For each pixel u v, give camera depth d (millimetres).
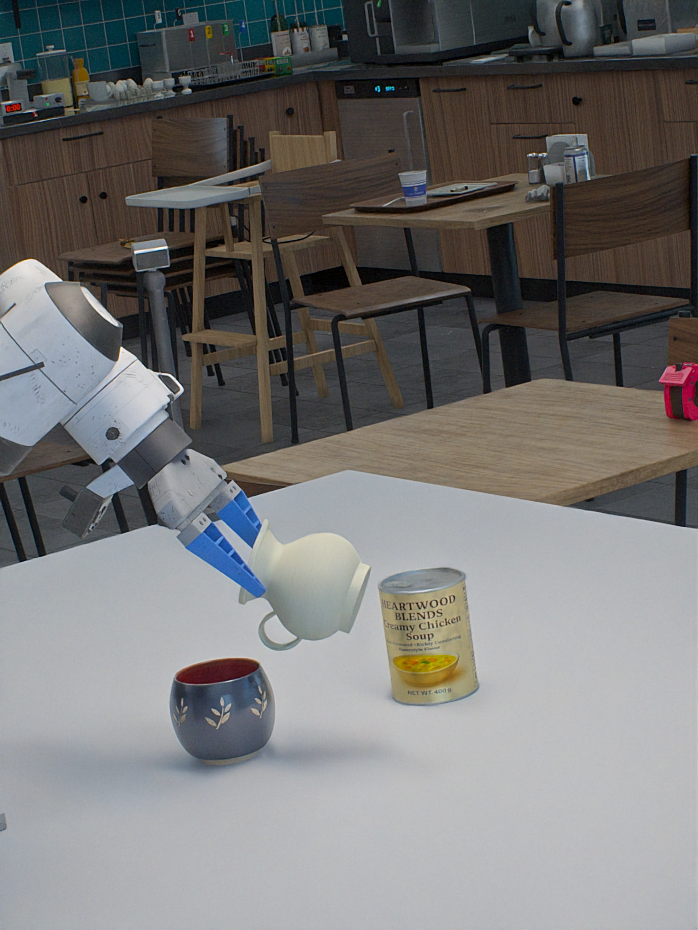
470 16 10490
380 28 10669
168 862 2164
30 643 2884
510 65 9927
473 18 10499
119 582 3094
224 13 11481
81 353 2224
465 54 10494
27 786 2405
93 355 2229
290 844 2167
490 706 2452
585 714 2392
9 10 10899
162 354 3292
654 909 1934
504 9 10582
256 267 8271
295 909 2027
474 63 10152
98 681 2705
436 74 10307
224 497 2396
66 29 11055
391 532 3154
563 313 6948
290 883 2082
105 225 10543
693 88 9207
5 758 2495
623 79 9491
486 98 10154
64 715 2605
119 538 3313
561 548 2976
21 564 3248
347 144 10970
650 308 7114
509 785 2235
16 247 10329
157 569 3131
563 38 9785
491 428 4385
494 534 3079
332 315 10623
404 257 10825
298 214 8146
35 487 8136
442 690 2476
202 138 8952
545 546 2994
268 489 3841
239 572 2315
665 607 2691
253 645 2758
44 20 10993
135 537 3307
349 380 9183
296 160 8552
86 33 11110
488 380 7322
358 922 1985
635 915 1927
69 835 2260
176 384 2415
